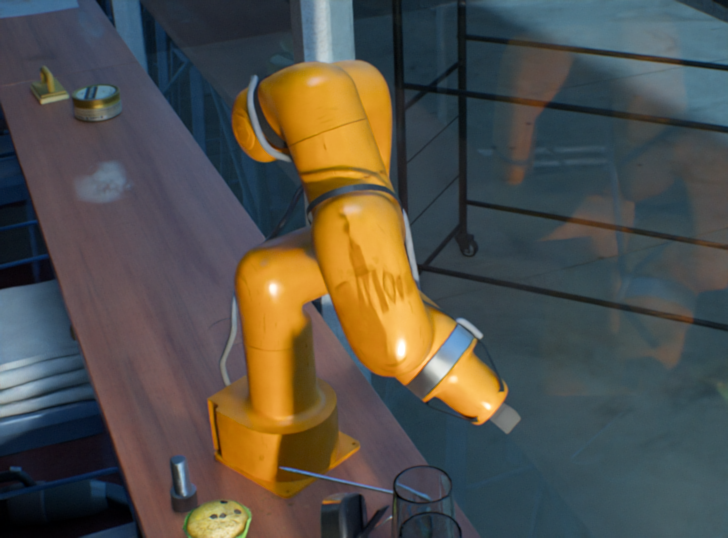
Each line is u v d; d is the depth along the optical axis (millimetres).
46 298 2159
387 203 1033
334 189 1017
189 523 1246
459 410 1074
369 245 1005
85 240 1916
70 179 2138
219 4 6970
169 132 2319
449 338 1063
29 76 2670
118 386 1536
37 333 2059
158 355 1599
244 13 6774
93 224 1967
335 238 1010
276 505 1313
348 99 1054
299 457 1326
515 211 3872
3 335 2056
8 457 3148
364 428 1434
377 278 1007
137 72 2654
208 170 2144
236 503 1268
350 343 1031
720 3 6574
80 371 2027
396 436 1417
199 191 2065
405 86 3283
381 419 1449
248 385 1334
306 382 1315
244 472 1359
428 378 1060
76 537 2853
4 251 4233
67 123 2391
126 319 1687
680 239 3648
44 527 2889
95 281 1791
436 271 3534
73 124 2384
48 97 2502
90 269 1826
